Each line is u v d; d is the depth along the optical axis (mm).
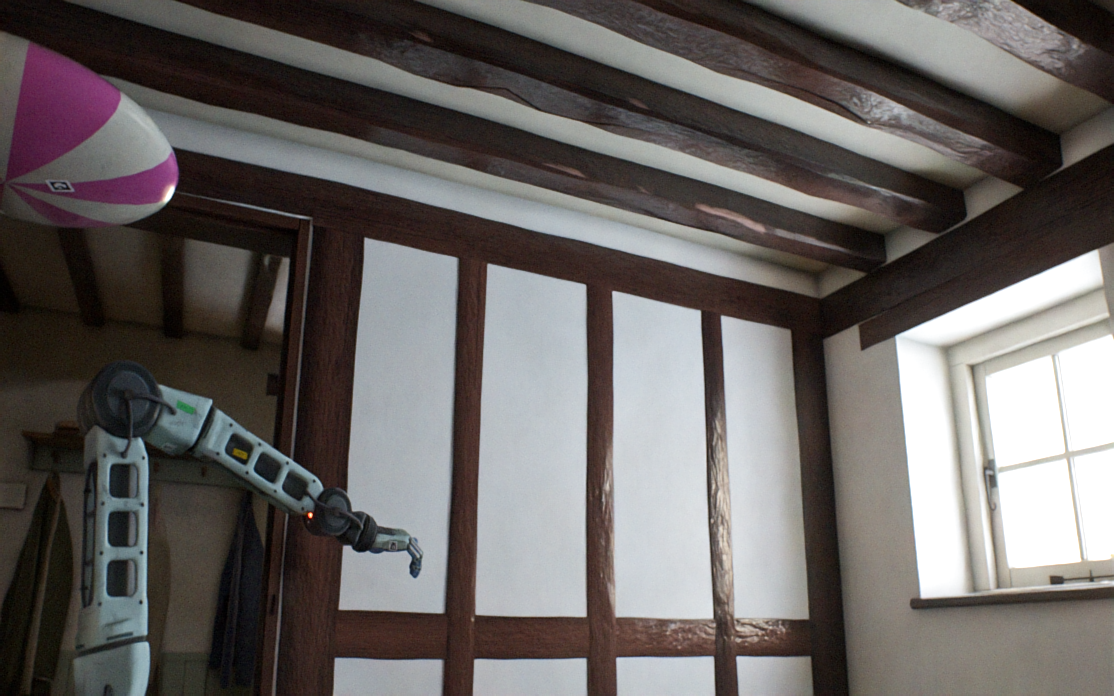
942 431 2762
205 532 4236
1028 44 1790
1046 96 2115
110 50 1853
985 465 2718
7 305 3959
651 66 2034
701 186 2534
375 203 2418
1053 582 2431
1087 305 2404
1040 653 2173
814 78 1923
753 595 2706
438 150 2218
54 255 3549
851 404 2923
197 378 4384
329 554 2144
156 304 4068
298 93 2030
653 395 2706
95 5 1842
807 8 1840
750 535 2754
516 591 2352
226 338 4496
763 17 1838
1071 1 1762
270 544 2118
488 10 1864
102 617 1208
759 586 2724
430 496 2303
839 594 2859
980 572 2644
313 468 2175
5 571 3813
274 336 4486
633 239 2811
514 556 2373
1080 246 2184
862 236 2804
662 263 2836
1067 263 2221
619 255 2763
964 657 2387
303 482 1522
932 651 2493
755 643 2663
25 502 3910
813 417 2986
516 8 1857
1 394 3963
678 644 2538
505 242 2582
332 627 2107
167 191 1619
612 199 2461
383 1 1796
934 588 2586
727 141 2166
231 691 4122
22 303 4064
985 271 2456
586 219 2744
